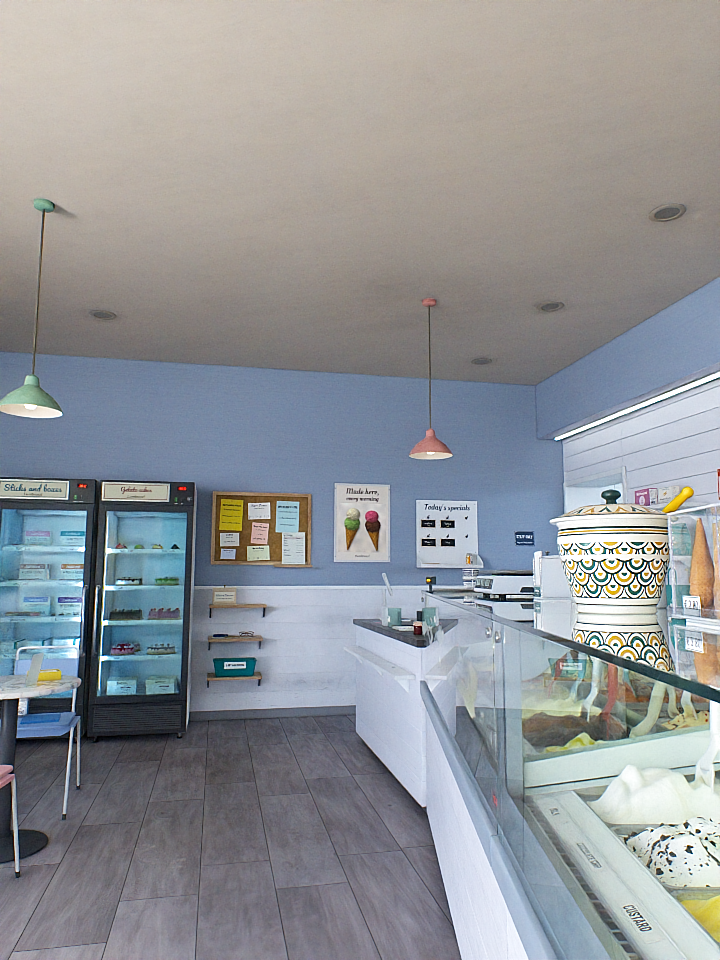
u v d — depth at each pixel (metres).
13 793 2.843
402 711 3.997
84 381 6.157
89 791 4.041
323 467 6.515
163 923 2.518
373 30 2.467
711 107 2.870
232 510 6.272
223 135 3.060
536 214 3.727
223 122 2.972
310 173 3.349
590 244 4.065
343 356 6.169
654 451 5.571
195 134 3.054
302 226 3.861
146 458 6.184
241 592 6.202
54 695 5.252
